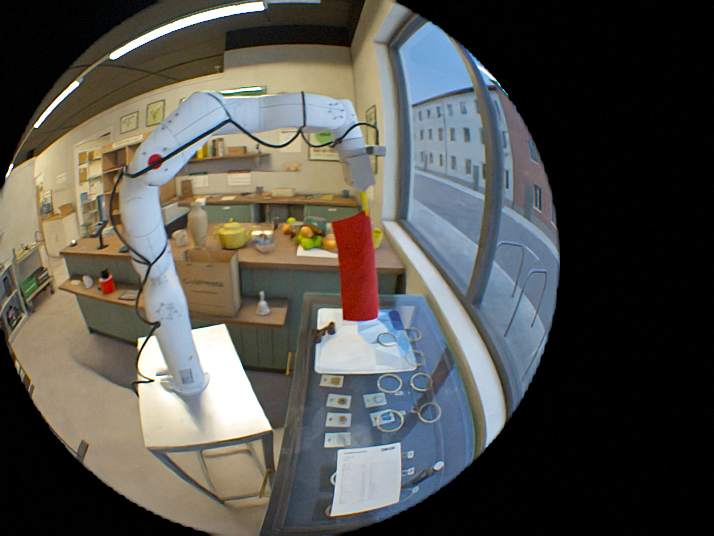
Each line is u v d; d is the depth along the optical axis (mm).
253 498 853
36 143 4038
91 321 1987
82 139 3368
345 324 871
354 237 698
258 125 474
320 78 2696
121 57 2224
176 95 2990
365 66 1875
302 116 450
